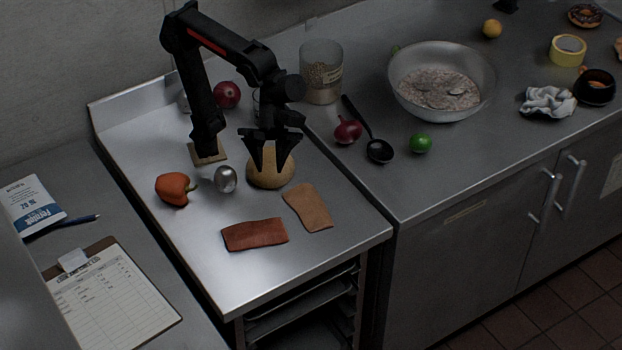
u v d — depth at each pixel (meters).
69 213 2.110
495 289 2.739
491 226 2.418
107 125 2.314
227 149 2.270
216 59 2.384
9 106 2.114
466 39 2.608
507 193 2.340
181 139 2.295
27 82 2.099
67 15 2.041
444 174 2.210
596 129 2.379
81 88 2.204
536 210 2.523
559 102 2.342
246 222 2.082
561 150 2.359
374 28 2.644
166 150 2.266
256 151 1.882
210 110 2.124
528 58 2.546
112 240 2.047
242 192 2.162
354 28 2.628
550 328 2.939
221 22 2.329
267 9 2.394
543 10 2.715
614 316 2.975
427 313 2.556
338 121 2.348
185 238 2.057
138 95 2.307
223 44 1.877
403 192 2.165
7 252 1.167
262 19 2.408
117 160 2.239
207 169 2.218
